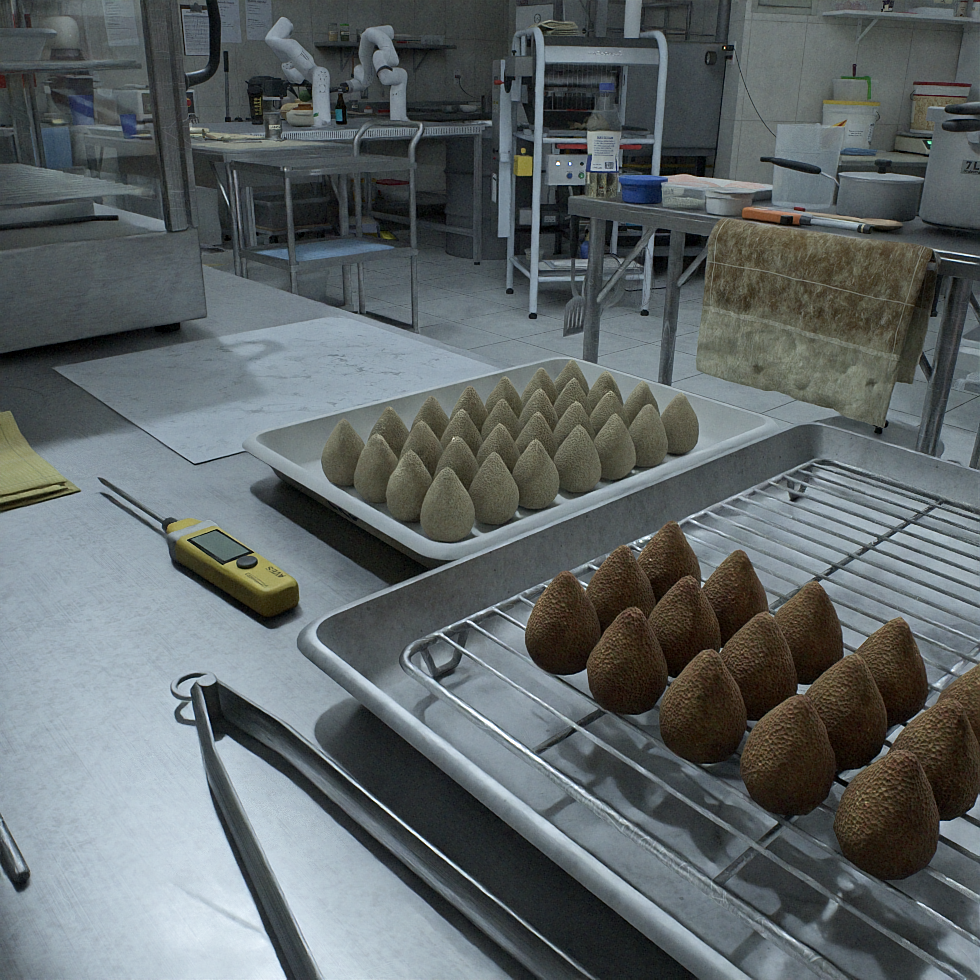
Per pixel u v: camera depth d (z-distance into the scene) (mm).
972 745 287
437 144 7970
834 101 4857
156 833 323
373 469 557
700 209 1935
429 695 395
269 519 556
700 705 311
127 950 278
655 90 5104
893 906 293
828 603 356
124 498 564
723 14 5427
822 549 522
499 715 383
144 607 462
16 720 379
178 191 900
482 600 443
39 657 421
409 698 393
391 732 377
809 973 271
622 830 298
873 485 554
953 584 486
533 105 4677
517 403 669
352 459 582
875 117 4888
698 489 547
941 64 5099
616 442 595
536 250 4539
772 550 520
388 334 952
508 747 335
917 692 331
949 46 5064
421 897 300
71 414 724
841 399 1659
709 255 1781
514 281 5550
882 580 490
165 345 911
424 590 423
